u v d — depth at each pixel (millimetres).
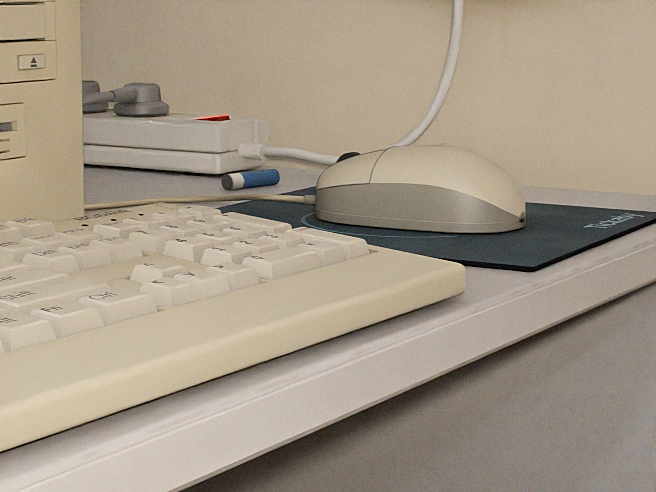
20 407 457
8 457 459
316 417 570
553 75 1086
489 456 1065
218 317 565
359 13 1157
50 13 770
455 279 673
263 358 558
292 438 560
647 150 1059
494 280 729
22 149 762
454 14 1070
